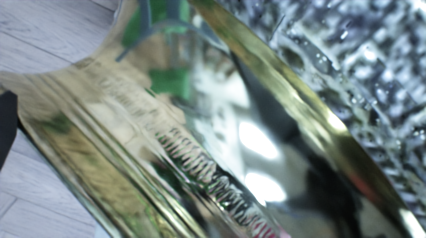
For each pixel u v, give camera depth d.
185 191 0.127
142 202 0.123
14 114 0.119
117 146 0.129
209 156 0.131
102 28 1.329
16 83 0.139
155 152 0.130
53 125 0.128
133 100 0.137
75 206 1.722
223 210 0.128
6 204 1.736
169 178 0.128
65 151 0.122
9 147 0.107
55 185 1.669
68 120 0.131
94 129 0.131
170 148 0.131
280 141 0.129
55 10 1.305
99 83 0.142
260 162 0.130
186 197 0.127
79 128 0.130
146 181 0.126
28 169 1.635
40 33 1.346
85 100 0.137
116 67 0.144
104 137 0.130
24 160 1.613
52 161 0.119
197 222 0.125
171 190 0.127
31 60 1.396
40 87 0.141
